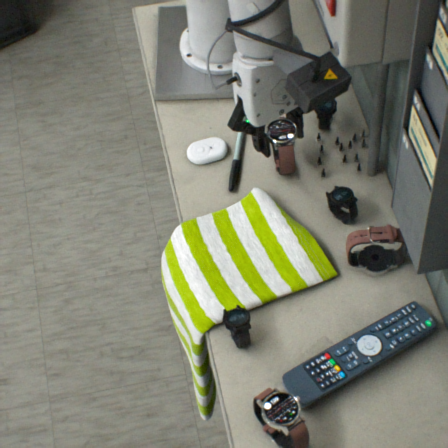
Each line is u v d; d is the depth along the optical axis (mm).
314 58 1263
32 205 2715
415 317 1353
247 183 1526
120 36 3081
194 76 1642
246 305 1384
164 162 2784
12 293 2554
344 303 1397
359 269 1420
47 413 2356
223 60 1638
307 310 1392
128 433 2319
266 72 1389
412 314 1358
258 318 1388
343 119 1593
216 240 1455
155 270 2577
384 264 1418
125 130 2858
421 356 1344
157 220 2670
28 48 3067
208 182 1530
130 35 3082
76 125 2877
